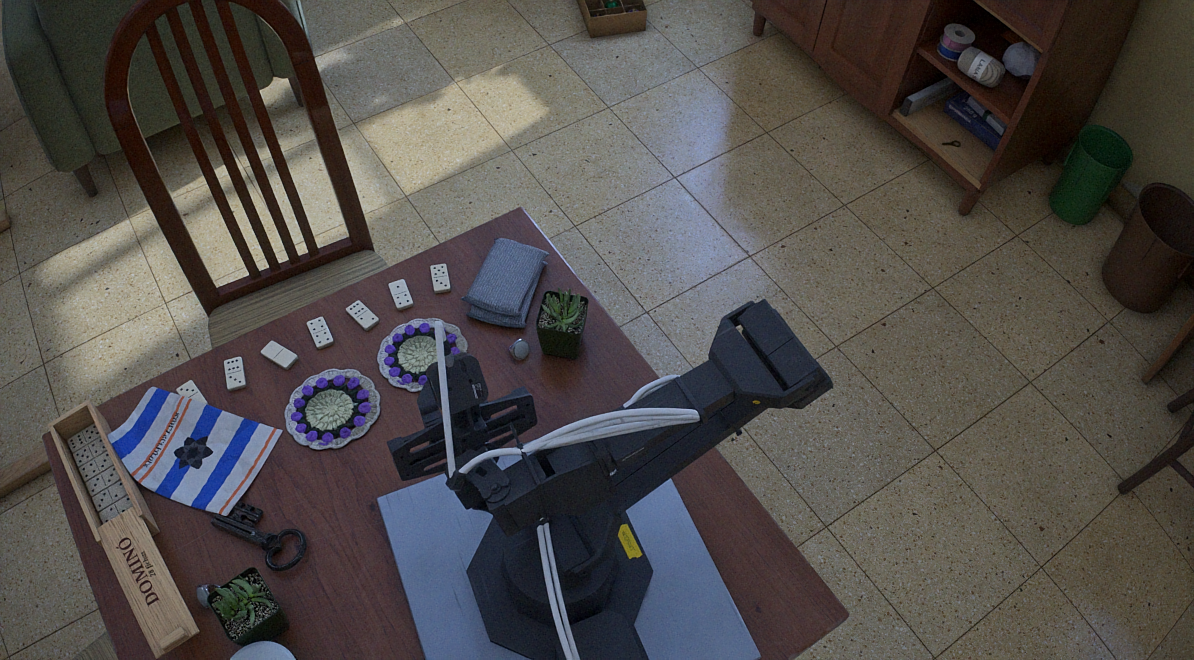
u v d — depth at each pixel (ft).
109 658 4.007
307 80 4.545
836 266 7.451
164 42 6.898
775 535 3.541
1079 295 7.346
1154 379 6.889
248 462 3.660
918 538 6.113
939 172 8.101
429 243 7.487
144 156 4.352
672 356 6.905
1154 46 6.683
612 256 7.457
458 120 8.332
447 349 2.584
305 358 3.955
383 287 4.187
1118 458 6.483
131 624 3.266
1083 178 7.373
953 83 7.935
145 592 3.172
